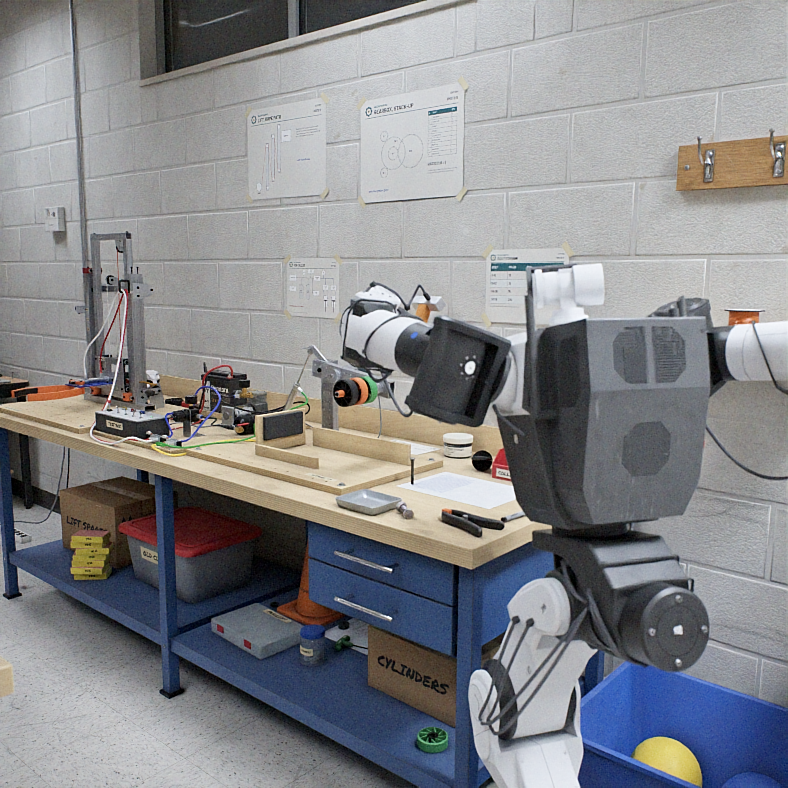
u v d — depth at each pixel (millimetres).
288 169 2881
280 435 2347
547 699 1401
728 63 1864
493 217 2337
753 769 1943
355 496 1908
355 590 1876
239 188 3080
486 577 1763
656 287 2038
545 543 1250
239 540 2797
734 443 1954
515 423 1202
